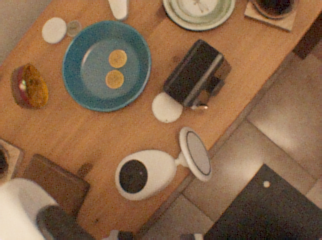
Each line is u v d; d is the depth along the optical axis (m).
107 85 0.520
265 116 1.268
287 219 1.210
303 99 1.252
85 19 0.540
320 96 1.243
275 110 1.264
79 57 0.524
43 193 0.102
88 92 0.520
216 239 1.242
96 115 0.524
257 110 1.274
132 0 0.531
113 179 0.512
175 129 0.505
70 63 0.514
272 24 0.484
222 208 1.263
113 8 0.518
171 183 0.500
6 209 0.085
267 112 1.268
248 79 0.496
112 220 0.508
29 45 0.551
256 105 1.276
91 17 0.538
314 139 1.234
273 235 1.213
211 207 1.269
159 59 0.517
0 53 0.564
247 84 0.496
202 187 1.280
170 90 0.392
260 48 0.497
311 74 1.254
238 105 0.495
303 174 1.229
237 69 0.500
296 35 0.491
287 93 1.262
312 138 1.235
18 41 0.583
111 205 0.510
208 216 1.268
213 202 1.270
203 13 0.505
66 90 0.534
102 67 0.523
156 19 0.523
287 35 0.493
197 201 1.278
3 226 0.084
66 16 0.545
